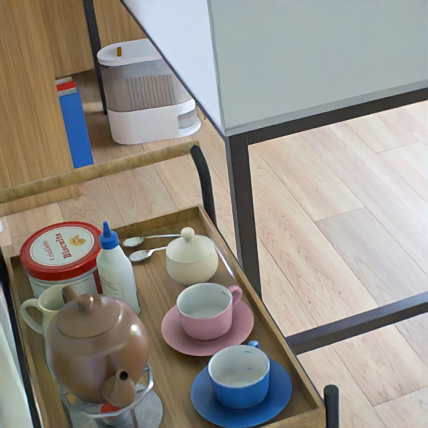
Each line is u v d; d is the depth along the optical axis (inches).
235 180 67.04
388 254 101.97
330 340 79.66
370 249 103.19
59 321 42.67
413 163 118.31
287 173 119.65
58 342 42.12
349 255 102.69
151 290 56.38
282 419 45.78
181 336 51.66
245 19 59.49
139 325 43.43
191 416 46.71
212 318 49.53
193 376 49.32
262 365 46.97
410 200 110.84
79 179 59.95
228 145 65.62
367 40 63.41
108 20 141.37
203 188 61.00
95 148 131.92
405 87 66.99
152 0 75.80
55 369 42.46
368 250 103.07
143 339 43.39
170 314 53.05
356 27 62.54
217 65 60.88
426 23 64.21
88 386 42.01
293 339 79.09
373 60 64.49
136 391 44.71
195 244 54.76
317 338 78.97
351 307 94.82
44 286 54.47
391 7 62.55
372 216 108.85
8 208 118.05
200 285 52.18
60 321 42.63
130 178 123.23
